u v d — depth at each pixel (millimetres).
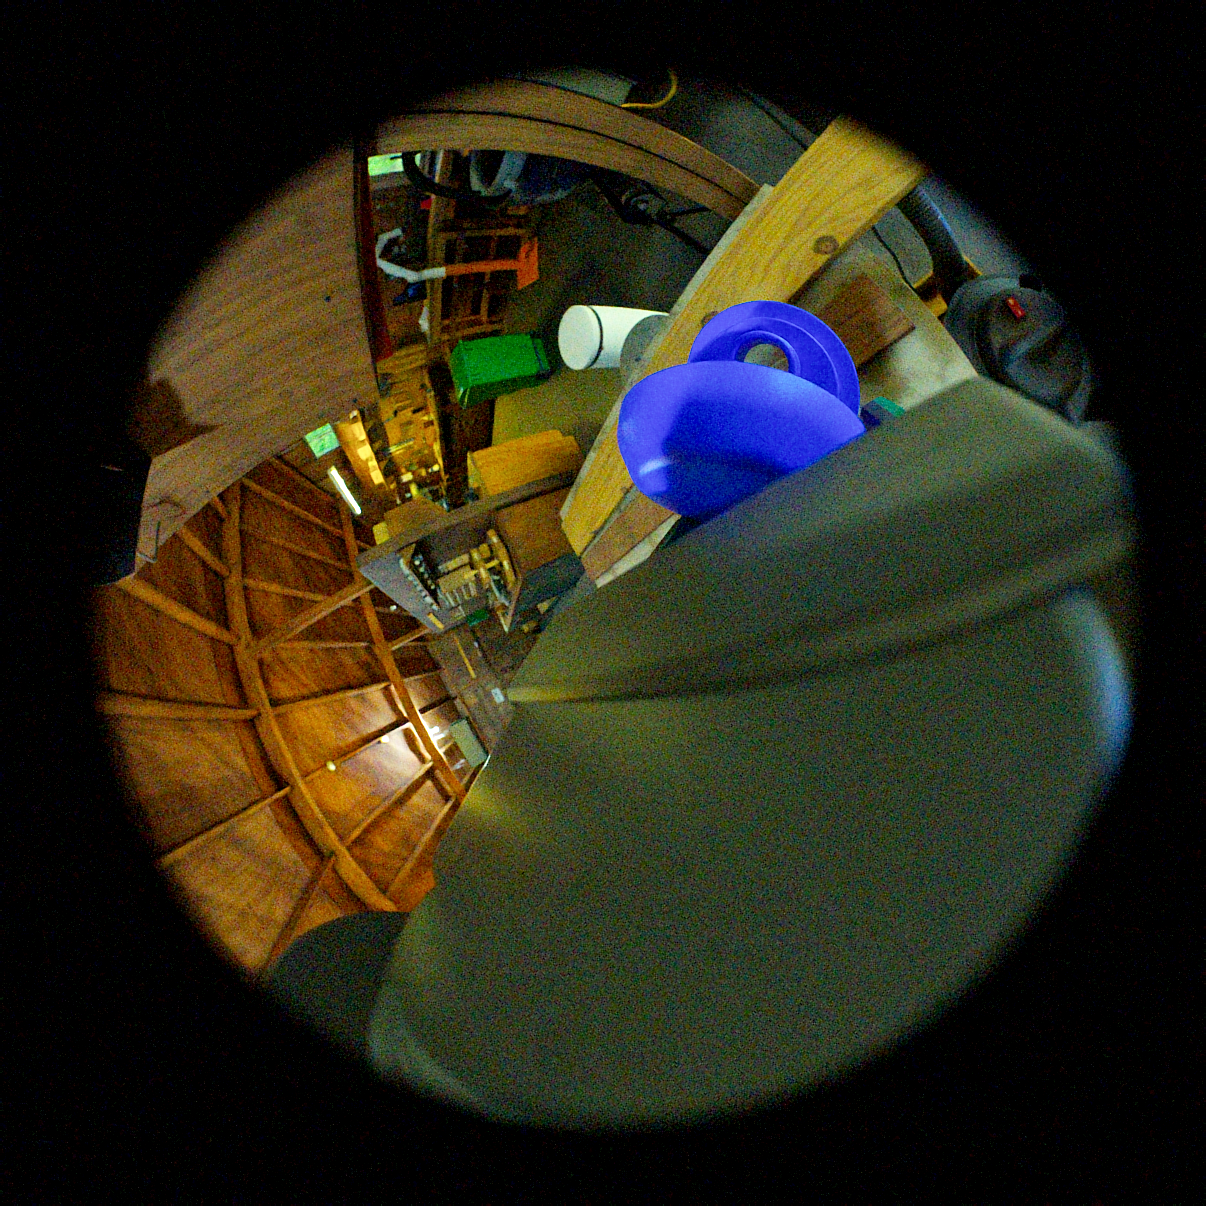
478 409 3661
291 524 2611
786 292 237
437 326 2100
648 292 1177
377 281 193
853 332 208
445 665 6111
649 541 811
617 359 1100
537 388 2627
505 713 6481
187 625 673
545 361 2258
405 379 2838
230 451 164
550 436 2431
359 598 4058
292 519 2648
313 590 2856
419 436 4029
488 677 6458
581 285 1472
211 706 746
